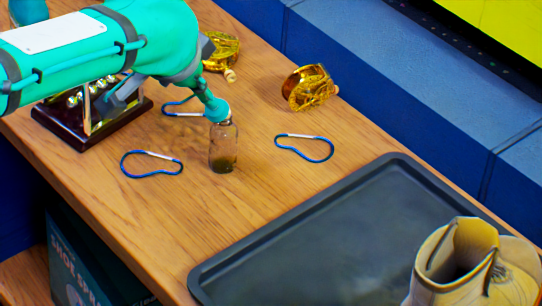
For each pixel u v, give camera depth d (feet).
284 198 4.751
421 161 4.991
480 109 4.858
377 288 4.363
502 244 4.083
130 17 3.463
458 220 3.635
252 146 5.006
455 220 3.618
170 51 3.608
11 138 5.063
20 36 3.177
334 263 4.454
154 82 5.337
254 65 5.489
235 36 5.676
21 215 6.708
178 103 5.197
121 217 4.608
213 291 4.303
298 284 4.356
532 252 4.093
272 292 4.316
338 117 5.204
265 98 5.286
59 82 3.205
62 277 6.239
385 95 5.062
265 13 5.588
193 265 4.420
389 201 4.756
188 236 4.543
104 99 3.807
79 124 4.967
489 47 5.230
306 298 4.302
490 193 4.743
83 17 3.388
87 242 5.942
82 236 5.975
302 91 5.093
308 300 4.294
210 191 4.759
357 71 5.162
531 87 4.999
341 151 5.014
